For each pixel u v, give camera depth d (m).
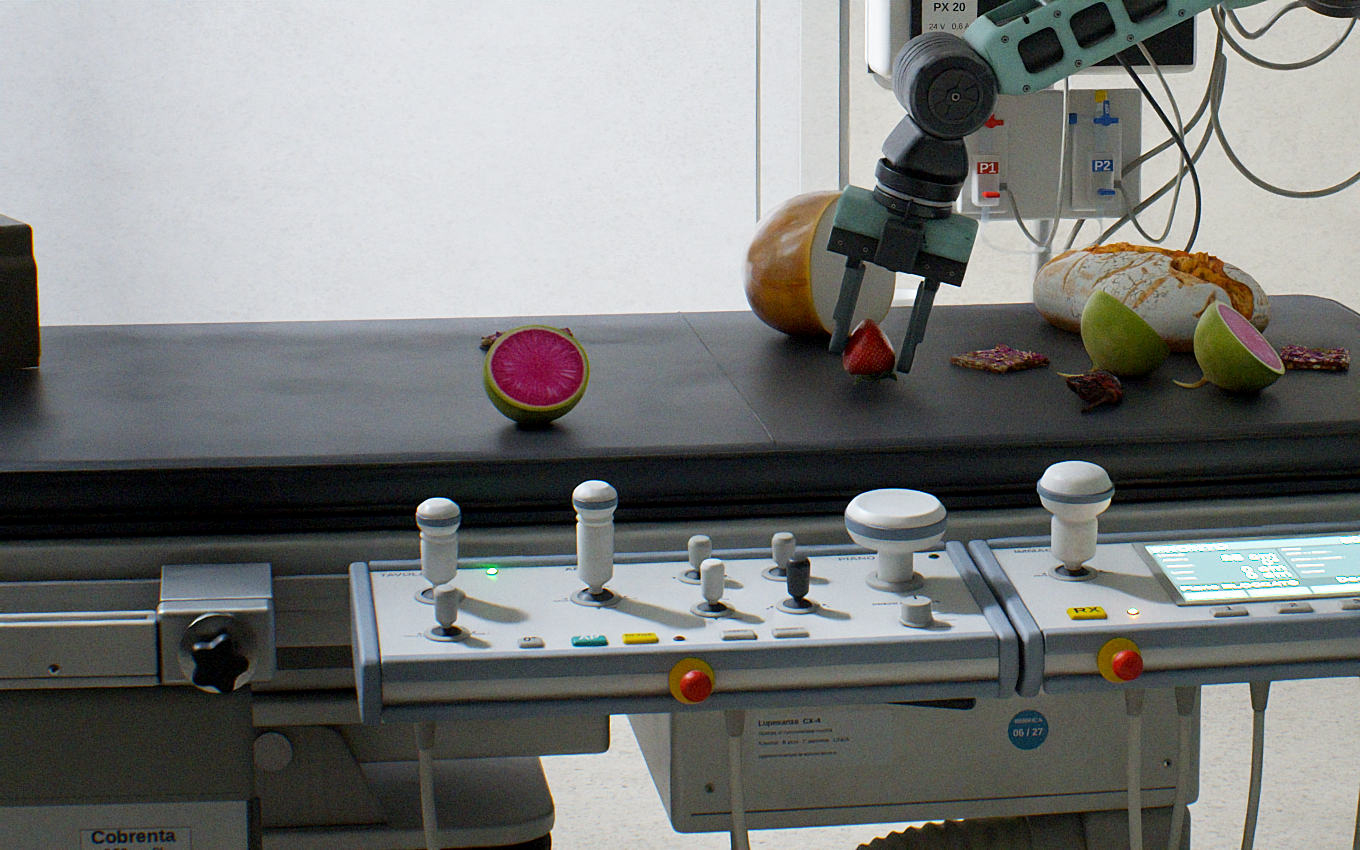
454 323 3.130
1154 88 5.178
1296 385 2.885
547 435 2.660
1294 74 5.223
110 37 4.833
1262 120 5.219
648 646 2.373
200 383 2.831
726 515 2.638
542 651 2.355
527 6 4.960
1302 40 5.221
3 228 2.869
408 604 2.439
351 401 2.772
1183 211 5.206
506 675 2.342
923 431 2.699
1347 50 5.238
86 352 2.954
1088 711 2.824
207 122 4.875
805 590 2.461
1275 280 5.248
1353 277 5.275
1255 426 2.736
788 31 5.047
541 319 3.159
